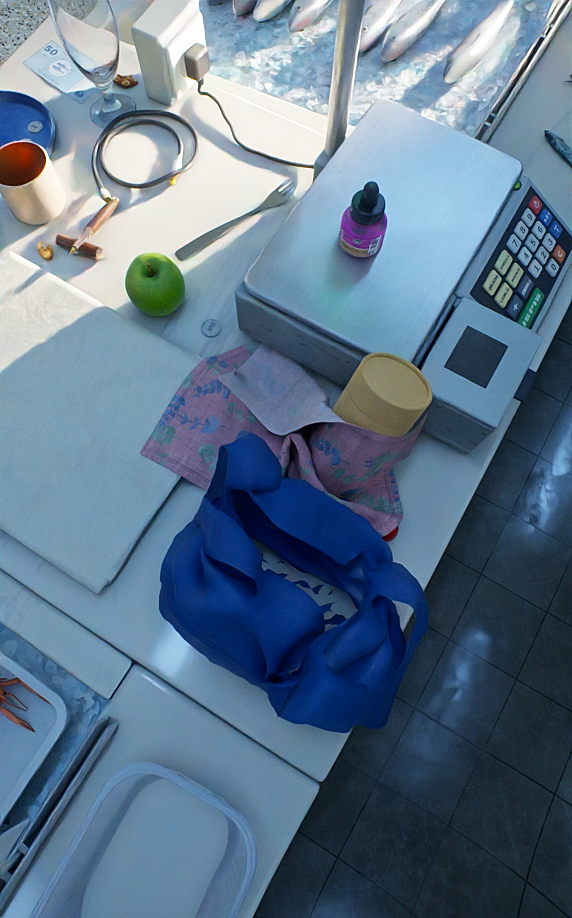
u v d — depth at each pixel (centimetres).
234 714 60.5
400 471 68.9
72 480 66.9
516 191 69.8
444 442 70.1
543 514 161.7
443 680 147.9
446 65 88.0
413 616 152.9
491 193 67.2
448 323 63.1
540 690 147.1
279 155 83.9
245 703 60.8
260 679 52.4
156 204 81.1
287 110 89.4
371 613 49.7
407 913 132.0
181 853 56.4
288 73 95.0
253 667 51.7
